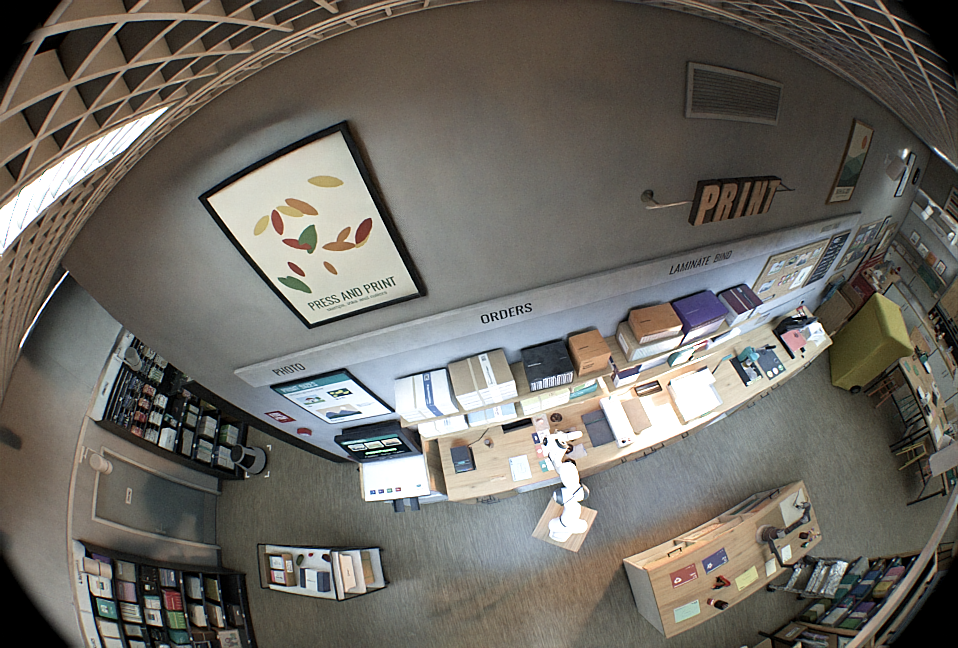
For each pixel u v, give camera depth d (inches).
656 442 80.14
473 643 66.72
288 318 46.25
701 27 18.55
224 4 4.42
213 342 46.15
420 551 97.41
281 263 37.32
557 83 26.30
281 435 94.35
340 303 45.69
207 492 113.41
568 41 22.13
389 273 43.24
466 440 93.75
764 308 83.66
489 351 65.28
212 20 4.56
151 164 20.06
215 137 21.87
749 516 59.36
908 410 53.32
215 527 104.52
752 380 81.76
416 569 92.05
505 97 27.19
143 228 25.46
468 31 20.56
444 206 37.14
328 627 71.49
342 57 20.21
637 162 35.67
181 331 41.78
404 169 32.10
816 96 22.37
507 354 67.66
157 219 25.68
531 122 29.98
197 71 9.30
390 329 52.39
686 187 39.80
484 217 39.57
